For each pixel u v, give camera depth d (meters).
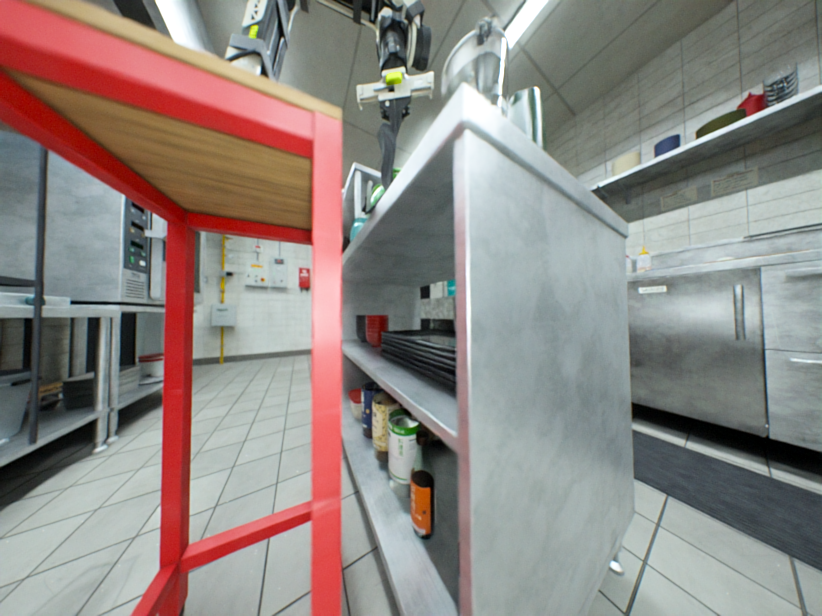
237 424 1.192
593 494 0.361
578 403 0.337
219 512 0.660
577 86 1.674
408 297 1.353
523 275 0.257
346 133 2.094
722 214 1.247
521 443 0.245
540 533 0.263
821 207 1.010
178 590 0.419
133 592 0.470
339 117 0.238
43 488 0.756
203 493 0.731
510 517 0.229
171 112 0.196
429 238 0.511
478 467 0.203
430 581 0.358
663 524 0.613
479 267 0.212
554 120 1.967
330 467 0.224
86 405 1.036
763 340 0.852
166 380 0.419
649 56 1.481
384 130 0.423
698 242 1.322
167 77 0.177
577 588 0.317
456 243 0.218
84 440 1.048
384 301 1.258
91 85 0.172
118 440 1.046
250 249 2.910
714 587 0.472
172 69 0.178
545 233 0.291
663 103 1.453
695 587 0.472
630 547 0.554
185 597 0.440
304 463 0.875
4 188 0.877
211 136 0.259
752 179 1.164
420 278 1.079
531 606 0.247
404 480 0.513
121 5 0.903
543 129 0.417
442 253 0.638
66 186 0.960
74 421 0.855
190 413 0.454
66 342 1.426
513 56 1.476
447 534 0.434
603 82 1.646
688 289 0.996
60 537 0.588
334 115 0.236
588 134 1.832
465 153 0.207
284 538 0.582
